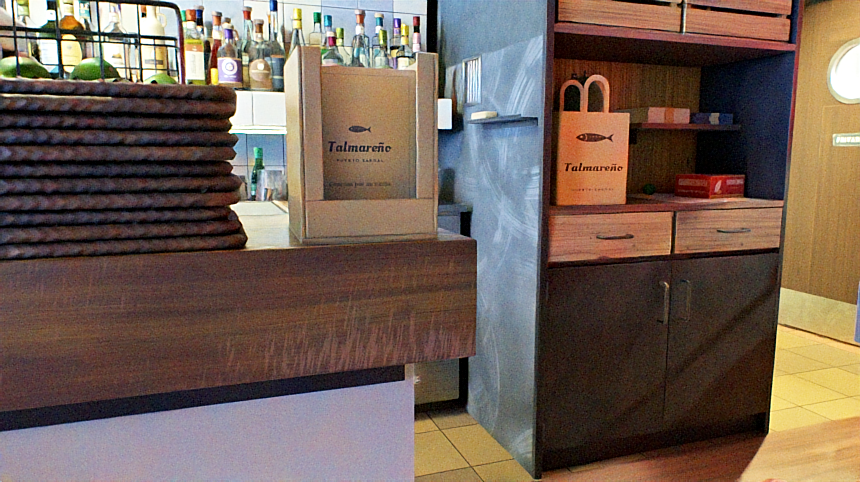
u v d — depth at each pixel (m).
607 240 2.016
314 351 0.424
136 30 2.279
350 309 0.429
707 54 2.261
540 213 1.920
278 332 0.414
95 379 0.379
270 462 0.516
